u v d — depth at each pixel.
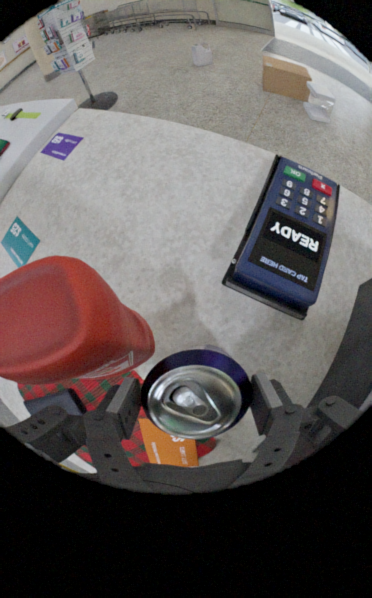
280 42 2.496
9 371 0.059
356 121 1.507
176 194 0.281
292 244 0.192
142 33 3.191
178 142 0.318
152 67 2.196
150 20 3.495
